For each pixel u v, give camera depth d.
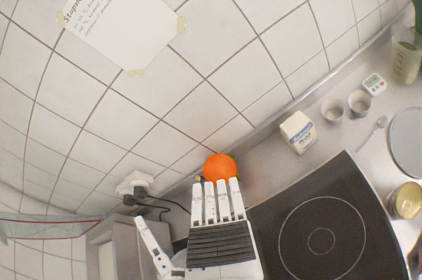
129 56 0.300
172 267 0.156
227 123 0.500
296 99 0.487
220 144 0.558
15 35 0.165
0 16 0.109
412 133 0.259
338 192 0.296
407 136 0.269
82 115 0.357
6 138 0.299
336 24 0.335
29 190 0.486
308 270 0.256
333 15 0.316
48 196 0.544
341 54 0.408
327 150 0.422
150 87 0.362
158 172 0.586
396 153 0.282
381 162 0.308
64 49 0.243
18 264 0.261
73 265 0.502
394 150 0.288
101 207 0.687
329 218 0.285
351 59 0.407
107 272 0.476
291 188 0.368
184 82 0.376
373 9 0.299
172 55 0.326
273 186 0.481
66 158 0.434
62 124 0.353
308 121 0.379
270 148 0.543
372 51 0.395
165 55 0.322
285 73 0.420
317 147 0.445
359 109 0.392
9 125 0.283
